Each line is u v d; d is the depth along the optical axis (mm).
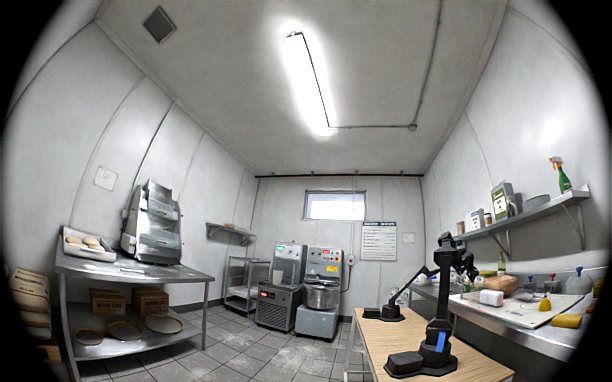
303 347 1546
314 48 1142
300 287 2337
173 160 1777
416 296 1752
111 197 1029
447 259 470
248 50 1169
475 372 201
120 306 781
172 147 1742
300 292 2337
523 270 524
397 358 381
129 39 731
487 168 1037
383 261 2629
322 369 1126
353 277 2671
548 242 357
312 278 2229
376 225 2855
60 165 496
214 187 2528
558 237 284
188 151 1998
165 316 1127
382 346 552
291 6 799
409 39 885
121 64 840
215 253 2500
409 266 2469
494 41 512
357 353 1413
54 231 430
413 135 1962
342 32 972
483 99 926
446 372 262
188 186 2034
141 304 985
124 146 1132
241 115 2016
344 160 2834
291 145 2595
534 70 290
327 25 931
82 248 468
